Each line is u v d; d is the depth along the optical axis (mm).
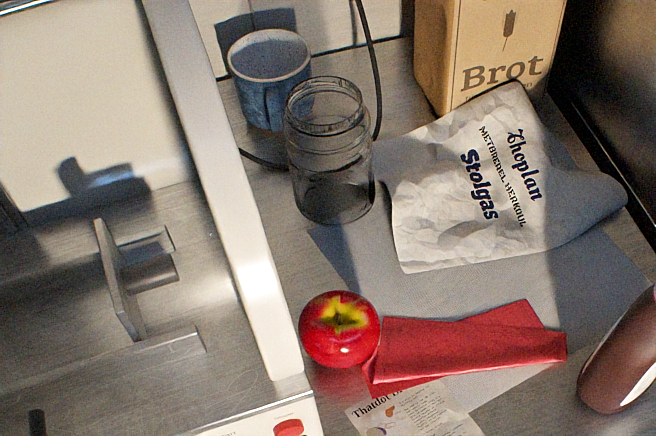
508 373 811
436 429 781
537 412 794
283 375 605
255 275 521
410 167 925
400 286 851
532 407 796
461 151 932
